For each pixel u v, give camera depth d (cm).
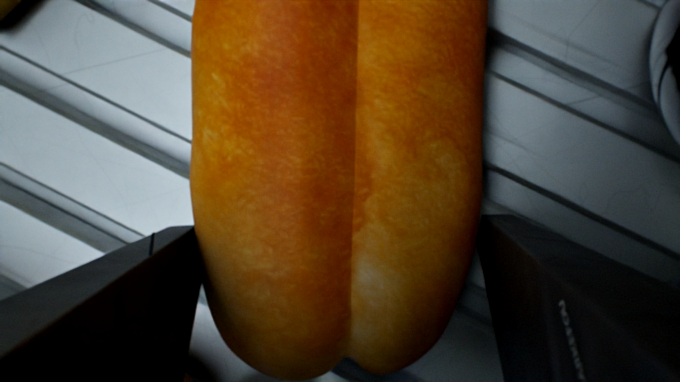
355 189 10.7
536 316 8.7
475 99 11.7
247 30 10.1
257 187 10.4
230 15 10.2
